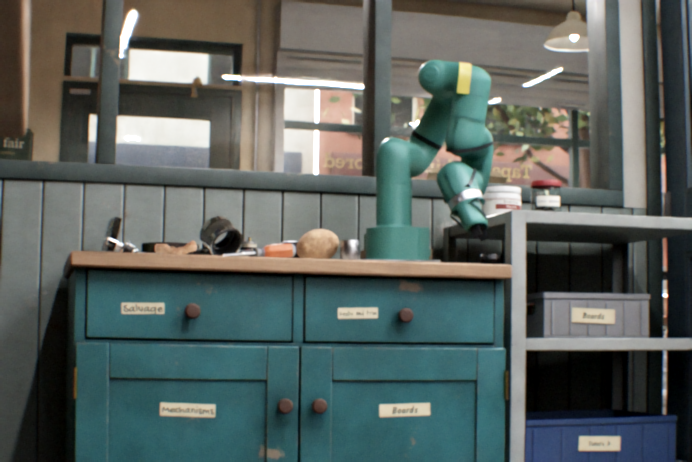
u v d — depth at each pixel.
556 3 7.509
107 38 2.779
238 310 2.312
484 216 2.501
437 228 2.980
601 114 3.176
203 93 6.996
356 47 7.107
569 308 2.650
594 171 3.208
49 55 6.767
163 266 2.247
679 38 3.088
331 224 2.904
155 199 2.788
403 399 2.378
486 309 2.457
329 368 2.334
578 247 3.085
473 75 2.522
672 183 3.115
